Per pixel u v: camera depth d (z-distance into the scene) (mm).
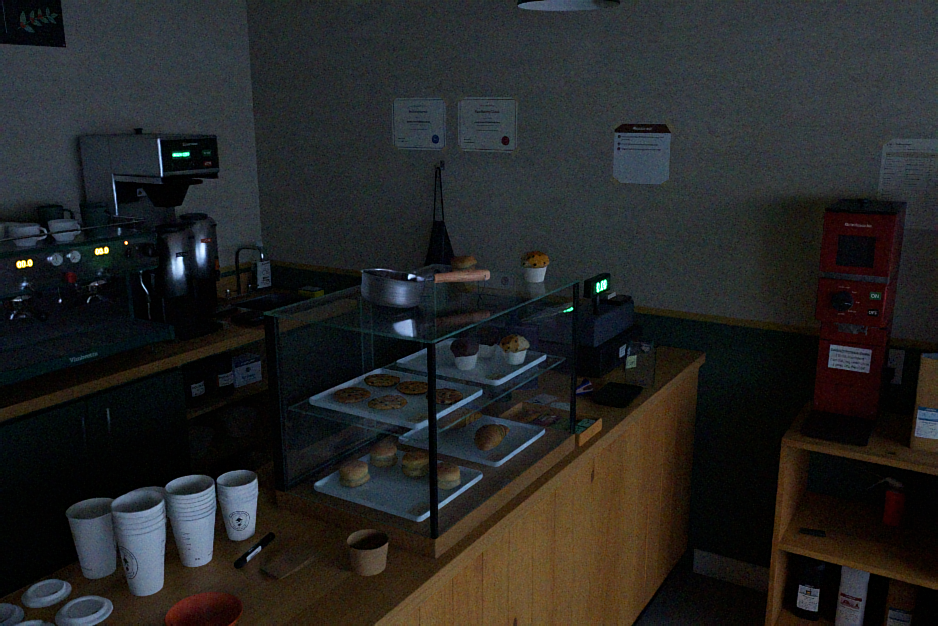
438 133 3543
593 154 3199
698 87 2940
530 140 3326
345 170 3854
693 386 3102
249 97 4050
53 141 3243
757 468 3116
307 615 1517
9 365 2624
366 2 3600
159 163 3057
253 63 4015
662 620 3023
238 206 4077
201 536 1661
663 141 3043
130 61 3482
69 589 1593
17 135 3122
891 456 2452
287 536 1795
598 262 3281
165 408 3115
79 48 3286
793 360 2964
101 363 3006
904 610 2647
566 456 2194
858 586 2709
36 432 2693
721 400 3134
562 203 3310
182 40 3685
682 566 3365
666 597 3163
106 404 2899
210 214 3937
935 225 2642
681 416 3019
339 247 3971
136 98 3528
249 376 3614
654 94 3027
